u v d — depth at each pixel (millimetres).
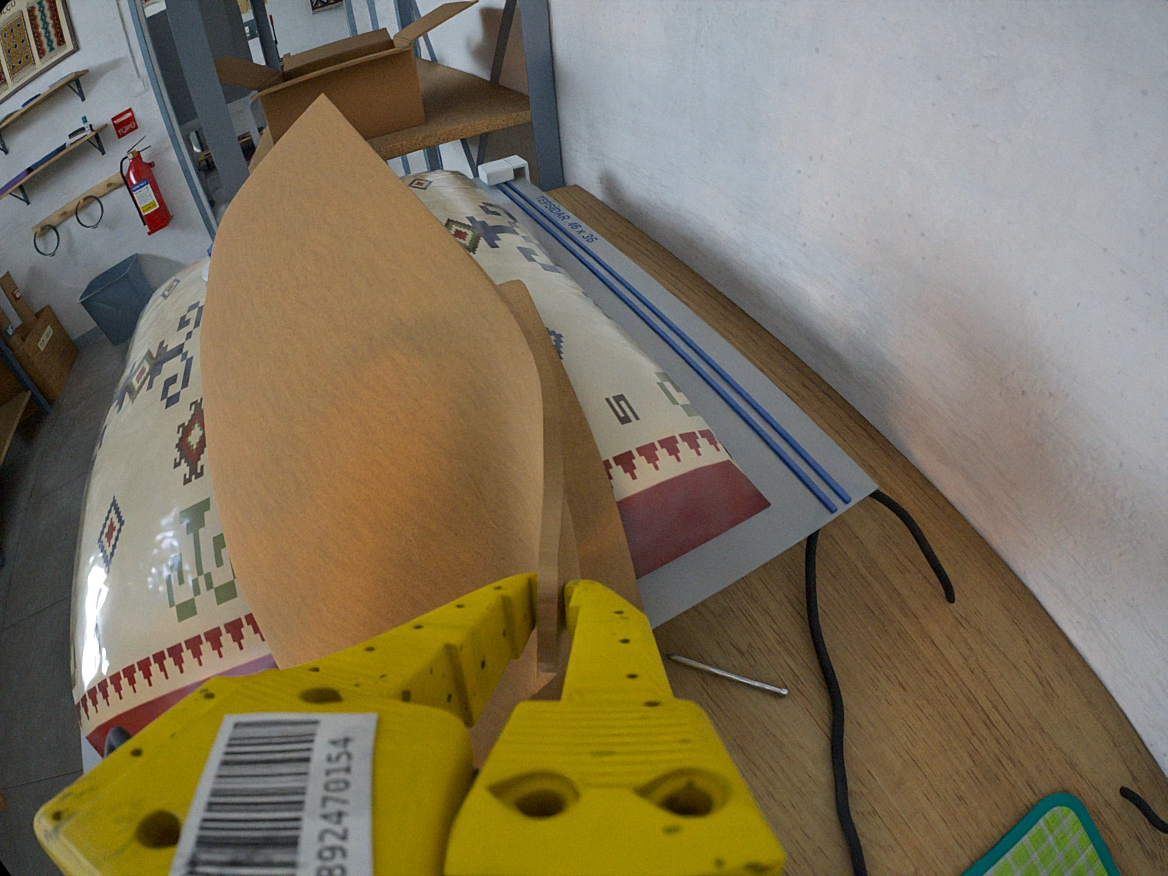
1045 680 213
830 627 256
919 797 189
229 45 1945
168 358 256
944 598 258
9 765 670
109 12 1150
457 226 326
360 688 59
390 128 578
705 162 402
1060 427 210
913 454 323
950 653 236
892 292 290
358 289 128
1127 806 147
